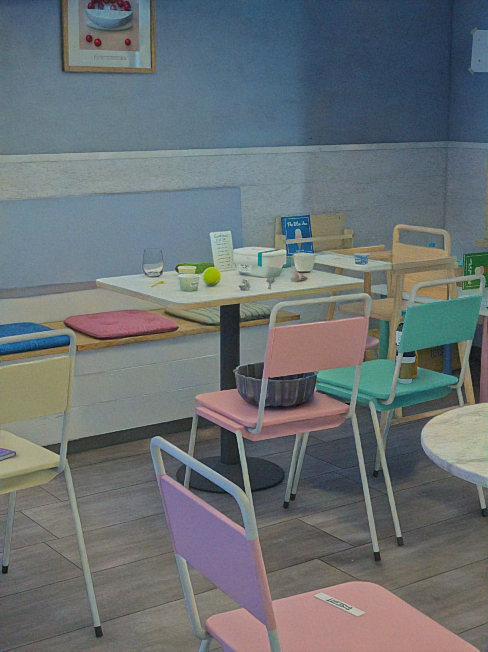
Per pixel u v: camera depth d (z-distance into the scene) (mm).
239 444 3306
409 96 5875
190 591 2019
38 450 3045
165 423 4757
